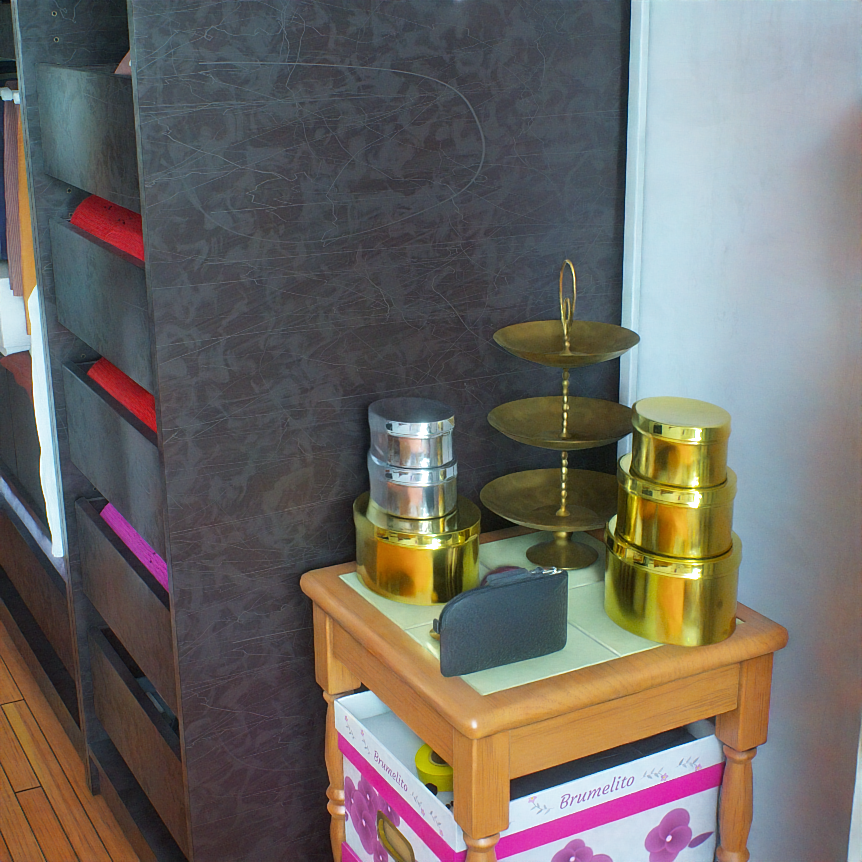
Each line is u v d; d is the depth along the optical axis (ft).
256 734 5.162
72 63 5.734
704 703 4.486
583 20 5.028
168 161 4.429
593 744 4.296
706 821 4.842
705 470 4.282
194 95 4.413
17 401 7.118
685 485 4.296
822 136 4.379
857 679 4.618
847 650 4.640
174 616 4.879
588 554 5.049
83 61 5.753
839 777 4.770
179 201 4.482
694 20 4.831
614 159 5.254
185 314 4.594
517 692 4.110
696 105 4.893
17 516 7.739
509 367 5.274
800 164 4.485
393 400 4.936
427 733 4.355
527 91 4.994
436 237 4.973
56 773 6.880
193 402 4.690
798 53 4.414
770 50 4.524
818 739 4.837
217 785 5.139
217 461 4.791
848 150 4.291
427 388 5.123
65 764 6.962
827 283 4.461
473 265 5.078
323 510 5.046
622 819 4.641
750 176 4.704
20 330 7.212
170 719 6.285
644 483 4.341
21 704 7.556
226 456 4.803
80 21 5.704
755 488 4.932
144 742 5.709
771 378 4.768
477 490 5.353
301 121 4.610
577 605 4.690
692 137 4.939
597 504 5.127
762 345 4.783
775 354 4.732
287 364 4.822
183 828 5.366
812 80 4.379
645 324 5.358
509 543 5.224
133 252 4.951
